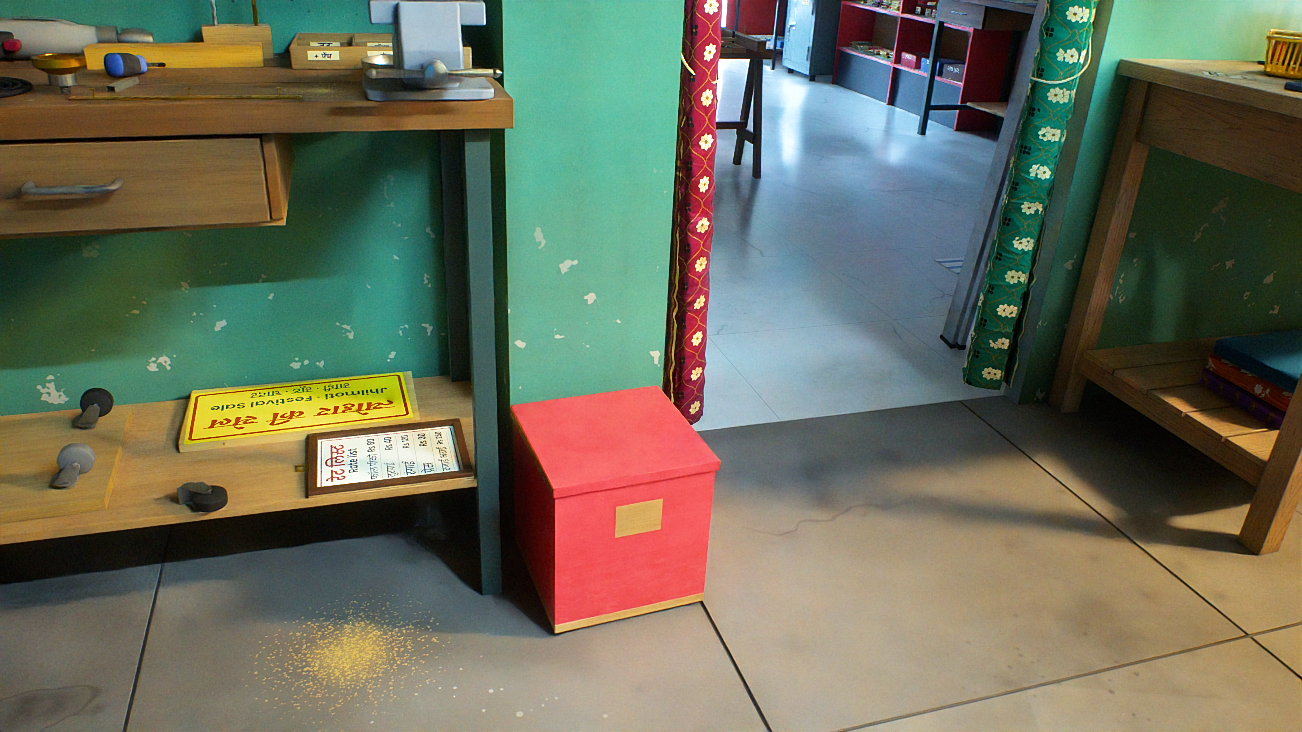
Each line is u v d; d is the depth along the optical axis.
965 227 3.812
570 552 1.500
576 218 1.598
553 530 1.479
